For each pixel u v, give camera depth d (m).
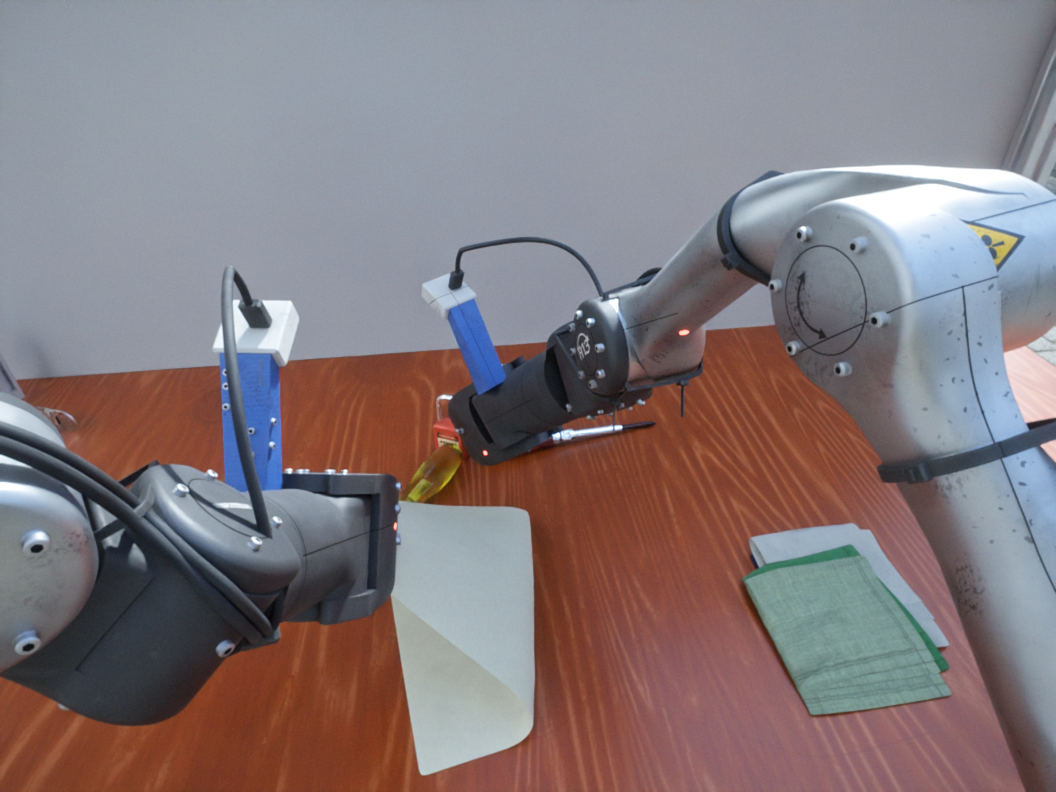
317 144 0.831
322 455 0.808
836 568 0.614
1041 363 0.928
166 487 0.234
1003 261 0.210
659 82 0.828
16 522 0.177
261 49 0.769
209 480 0.261
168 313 0.936
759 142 0.881
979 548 0.214
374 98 0.808
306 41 0.769
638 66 0.816
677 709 0.531
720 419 0.844
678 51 0.811
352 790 0.489
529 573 0.596
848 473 0.754
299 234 0.891
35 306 0.913
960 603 0.227
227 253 0.896
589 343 0.437
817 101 0.860
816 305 0.232
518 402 0.578
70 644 0.215
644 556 0.661
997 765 0.493
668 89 0.834
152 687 0.228
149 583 0.220
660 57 0.813
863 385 0.225
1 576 0.179
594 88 0.825
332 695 0.550
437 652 0.578
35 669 0.212
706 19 0.795
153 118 0.799
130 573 0.216
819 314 0.232
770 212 0.290
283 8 0.750
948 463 0.211
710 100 0.846
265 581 0.239
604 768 0.496
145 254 0.887
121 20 0.743
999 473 0.208
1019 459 0.208
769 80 0.840
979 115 0.891
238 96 0.794
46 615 0.192
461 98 0.817
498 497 0.737
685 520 0.700
